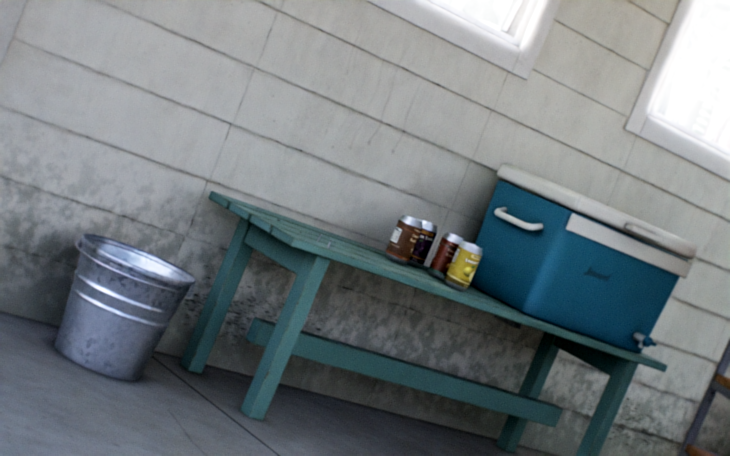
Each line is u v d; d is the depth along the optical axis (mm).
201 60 3703
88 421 2972
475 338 4541
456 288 3899
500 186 4228
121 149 3652
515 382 4694
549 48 4354
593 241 4086
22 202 3541
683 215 4919
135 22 3570
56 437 2777
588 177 4609
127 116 3630
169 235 3805
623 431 5079
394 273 3685
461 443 4403
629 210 4758
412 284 3730
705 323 5156
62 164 3568
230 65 3756
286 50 3835
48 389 3080
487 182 4375
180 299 3456
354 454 3673
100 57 3539
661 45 4605
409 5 4006
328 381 4250
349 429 3936
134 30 3574
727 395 4230
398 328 4346
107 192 3659
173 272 3590
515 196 4176
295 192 3985
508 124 4355
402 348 4375
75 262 3665
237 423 3482
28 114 3476
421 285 3748
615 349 4247
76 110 3546
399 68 4066
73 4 3464
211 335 3821
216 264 3912
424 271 4069
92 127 3582
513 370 4675
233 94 3783
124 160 3665
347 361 3914
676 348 5110
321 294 4145
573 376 4847
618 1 4460
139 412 3205
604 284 4170
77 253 3662
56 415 2919
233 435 3352
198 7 3652
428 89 4145
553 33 4348
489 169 4367
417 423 4422
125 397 3281
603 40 4465
